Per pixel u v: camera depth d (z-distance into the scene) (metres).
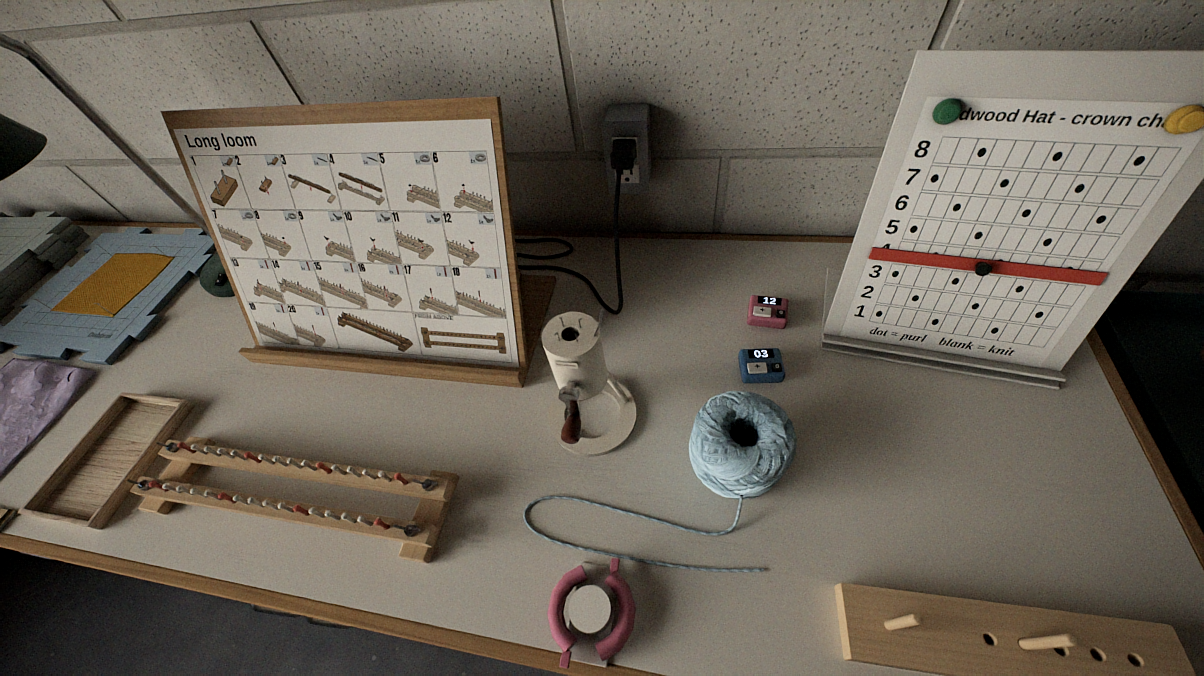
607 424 0.572
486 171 0.512
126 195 0.932
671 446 0.545
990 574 0.432
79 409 0.699
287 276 0.639
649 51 0.547
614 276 0.717
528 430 0.581
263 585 0.512
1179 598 0.405
